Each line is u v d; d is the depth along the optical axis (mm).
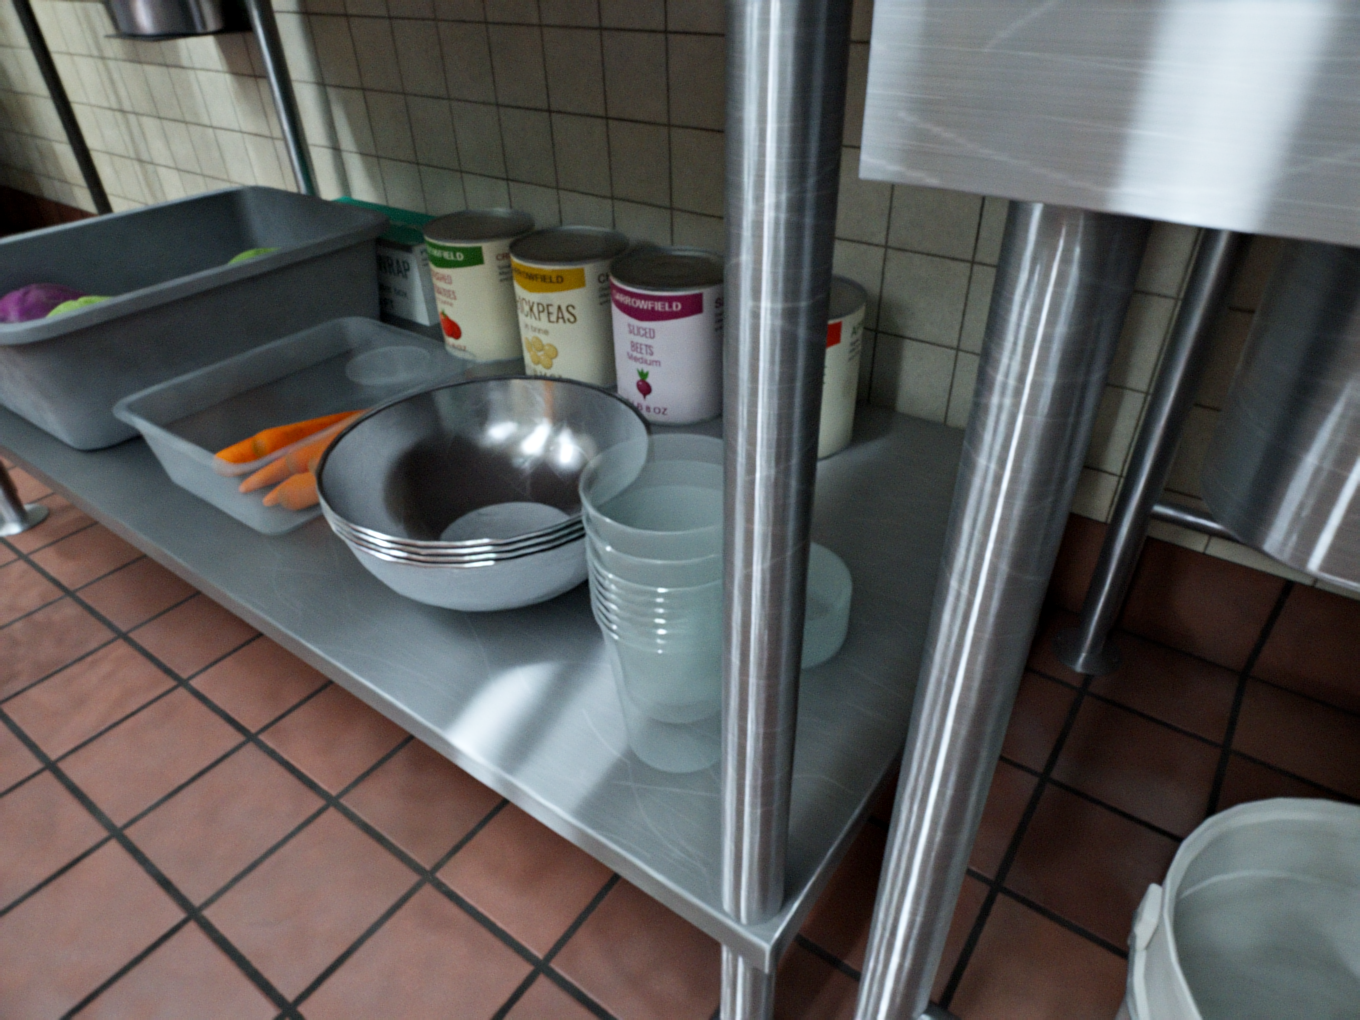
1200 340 804
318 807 893
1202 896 603
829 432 972
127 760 949
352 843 857
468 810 886
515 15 1182
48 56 1785
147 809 895
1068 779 904
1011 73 189
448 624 768
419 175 1458
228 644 1101
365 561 713
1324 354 255
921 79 201
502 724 670
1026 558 293
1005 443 271
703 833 586
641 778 625
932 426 1052
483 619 772
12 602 1180
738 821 476
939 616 327
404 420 856
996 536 290
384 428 839
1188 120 175
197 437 1064
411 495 851
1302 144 166
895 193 990
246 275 1070
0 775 935
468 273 1156
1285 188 171
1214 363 879
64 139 2188
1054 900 793
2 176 2551
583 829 592
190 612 1155
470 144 1352
